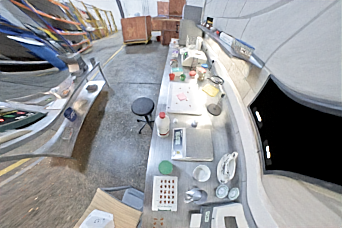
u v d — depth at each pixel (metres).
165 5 5.678
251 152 0.498
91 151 1.429
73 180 1.085
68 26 4.011
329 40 0.259
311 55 0.269
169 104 0.879
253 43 0.460
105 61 3.211
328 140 0.199
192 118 0.835
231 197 0.483
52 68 3.199
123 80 2.496
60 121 1.665
